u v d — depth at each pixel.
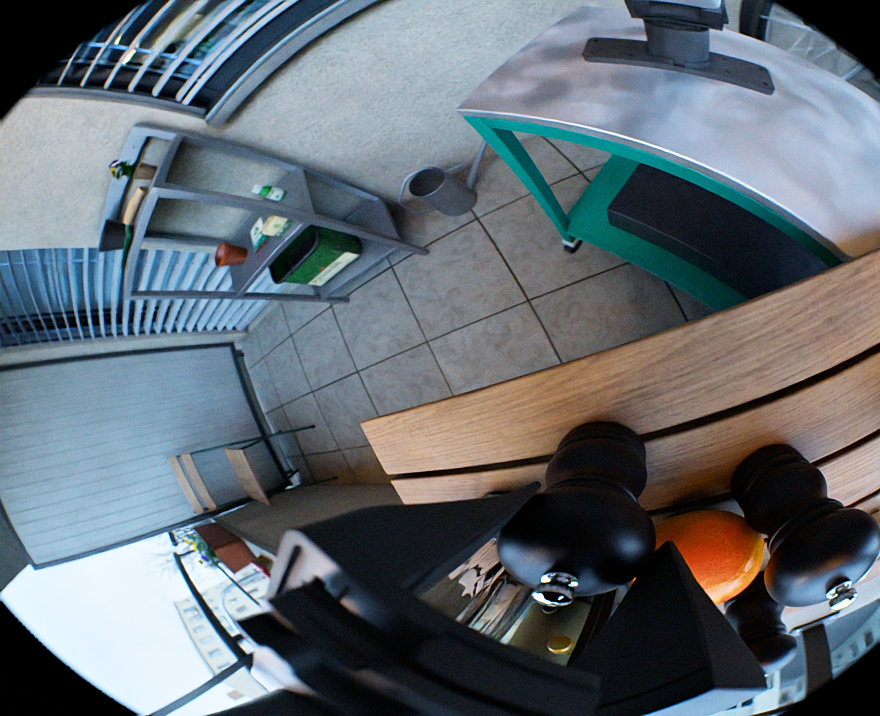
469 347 1.035
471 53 0.349
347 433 1.412
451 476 0.228
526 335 0.937
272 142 0.500
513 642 0.129
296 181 0.620
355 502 1.133
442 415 0.223
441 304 1.062
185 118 0.269
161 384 1.287
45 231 0.223
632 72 0.125
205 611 0.384
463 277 1.008
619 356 0.161
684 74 0.100
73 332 0.750
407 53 0.320
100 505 0.643
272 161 0.553
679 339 0.143
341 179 0.782
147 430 1.107
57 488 0.457
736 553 0.078
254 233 0.706
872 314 0.069
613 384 0.164
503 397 0.198
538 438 0.190
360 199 0.934
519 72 0.174
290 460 1.783
